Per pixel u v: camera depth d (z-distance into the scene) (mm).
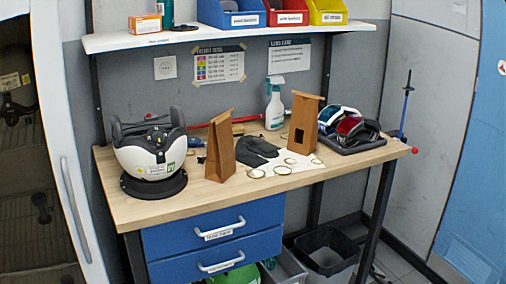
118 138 1026
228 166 1188
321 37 1672
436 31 1533
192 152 1354
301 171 1244
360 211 2325
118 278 1722
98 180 1482
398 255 2067
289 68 1659
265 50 1577
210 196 1112
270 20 1220
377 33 1806
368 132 1493
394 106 1889
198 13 1312
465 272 1556
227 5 1296
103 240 1603
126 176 1124
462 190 1545
